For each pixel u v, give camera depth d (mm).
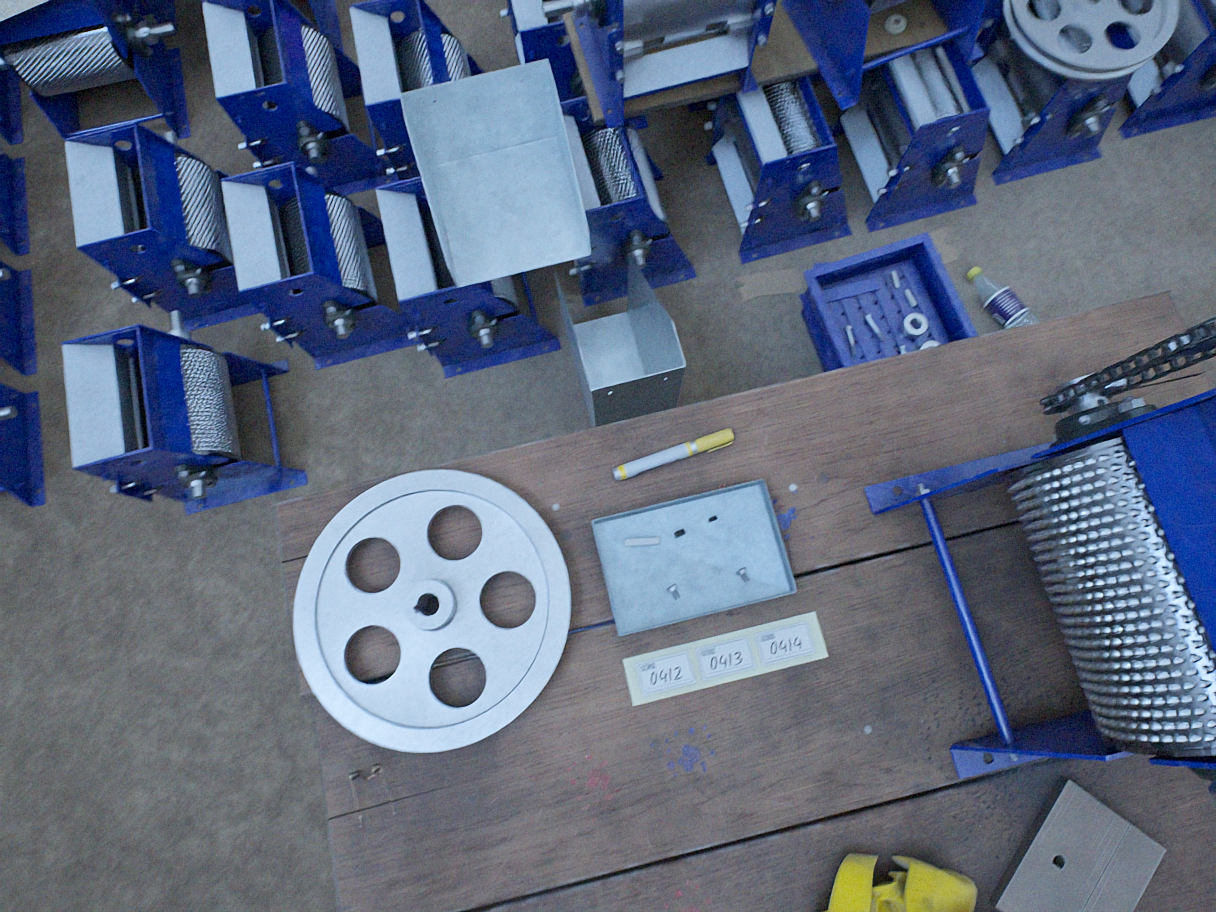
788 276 1839
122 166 1632
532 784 789
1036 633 815
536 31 1601
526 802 785
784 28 1558
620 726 801
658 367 1534
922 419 874
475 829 780
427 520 832
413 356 1813
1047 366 886
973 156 1722
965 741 788
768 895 760
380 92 1588
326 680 788
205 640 1665
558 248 1469
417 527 831
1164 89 1762
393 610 810
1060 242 1850
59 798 1594
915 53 1671
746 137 1682
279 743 1611
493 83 1347
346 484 1742
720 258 1858
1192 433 547
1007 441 866
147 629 1673
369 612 810
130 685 1646
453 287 1455
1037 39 1520
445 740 772
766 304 1827
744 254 1855
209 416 1538
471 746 799
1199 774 606
